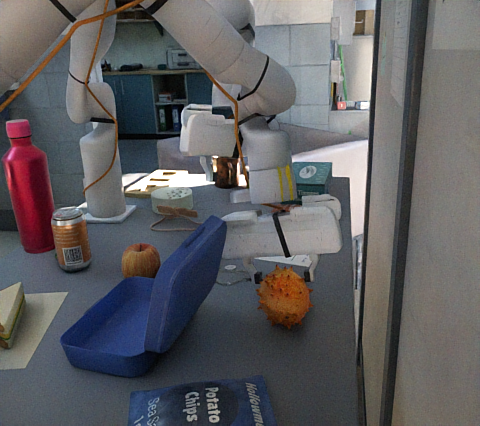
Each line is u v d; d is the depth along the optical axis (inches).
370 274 56.87
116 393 25.29
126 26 230.36
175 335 25.71
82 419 23.66
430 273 20.73
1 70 21.35
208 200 53.97
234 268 37.83
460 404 15.20
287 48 96.92
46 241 42.14
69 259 37.98
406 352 26.80
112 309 32.13
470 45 15.28
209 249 26.87
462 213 15.73
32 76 22.20
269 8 95.02
